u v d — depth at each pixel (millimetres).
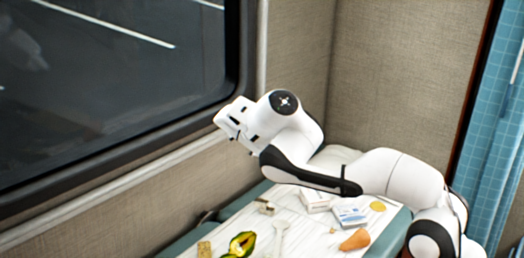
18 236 1234
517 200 2414
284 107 1146
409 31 2220
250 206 1925
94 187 1427
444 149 2367
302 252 1736
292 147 1163
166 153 1631
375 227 1912
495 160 2066
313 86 2379
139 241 1659
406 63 2284
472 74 2165
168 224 1758
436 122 2331
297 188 2074
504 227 2501
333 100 2539
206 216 1849
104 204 1478
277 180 1172
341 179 1115
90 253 1497
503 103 1941
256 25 1828
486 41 2153
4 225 1243
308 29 2172
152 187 1627
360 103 2475
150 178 1605
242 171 2064
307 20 2141
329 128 2618
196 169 1793
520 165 2144
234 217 1854
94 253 1510
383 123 2460
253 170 2138
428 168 1112
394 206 2052
